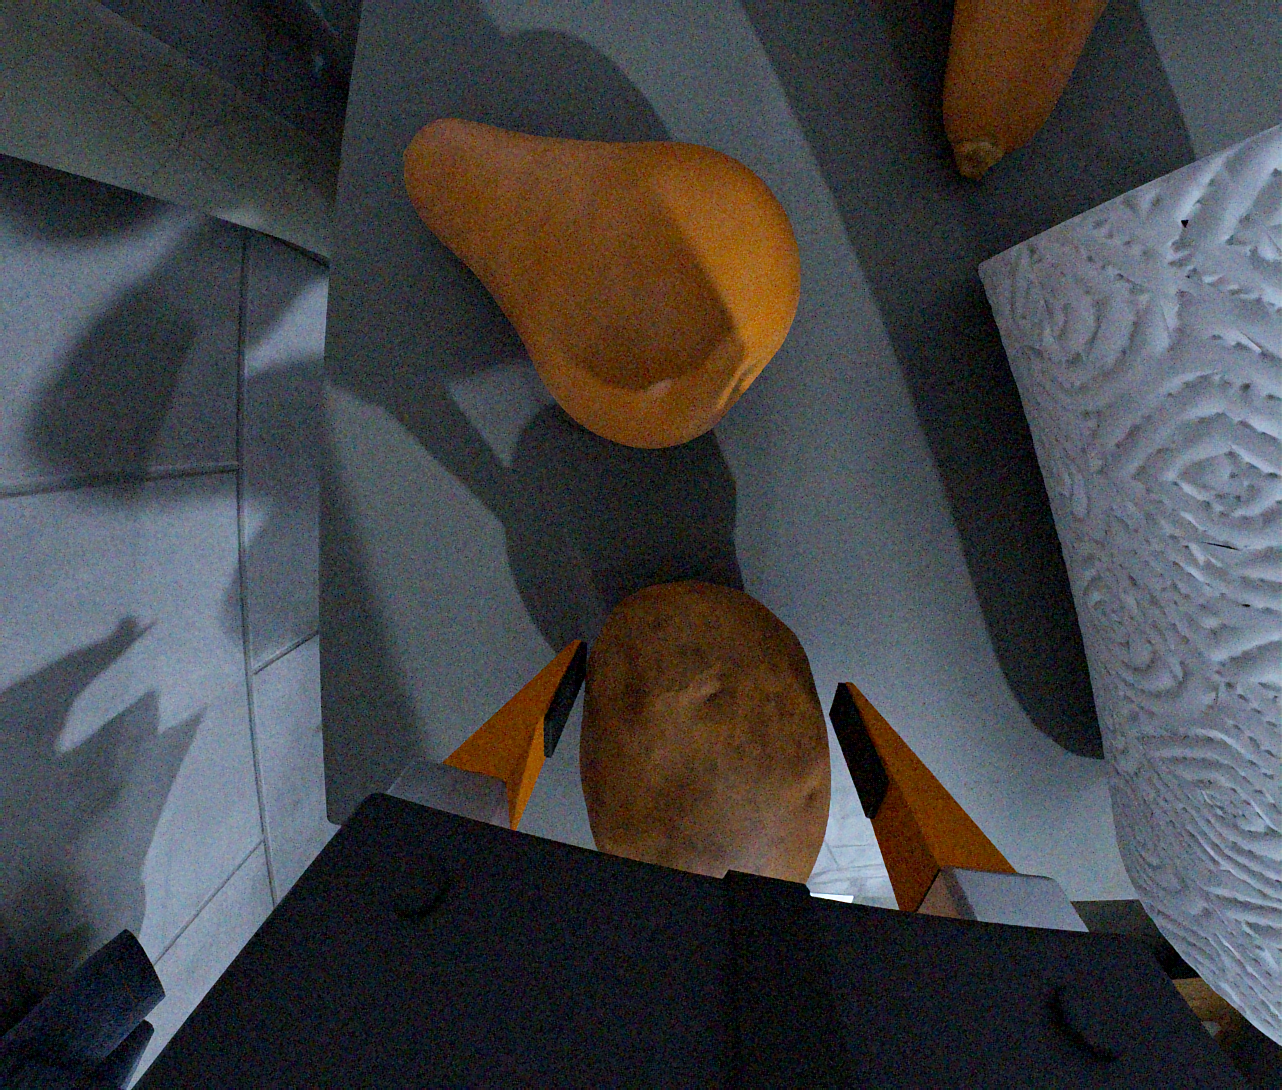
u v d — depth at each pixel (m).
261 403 0.382
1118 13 0.109
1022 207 0.123
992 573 0.146
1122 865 0.173
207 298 0.309
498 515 0.145
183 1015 0.336
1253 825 0.074
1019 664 0.153
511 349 0.135
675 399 0.083
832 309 0.131
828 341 0.133
